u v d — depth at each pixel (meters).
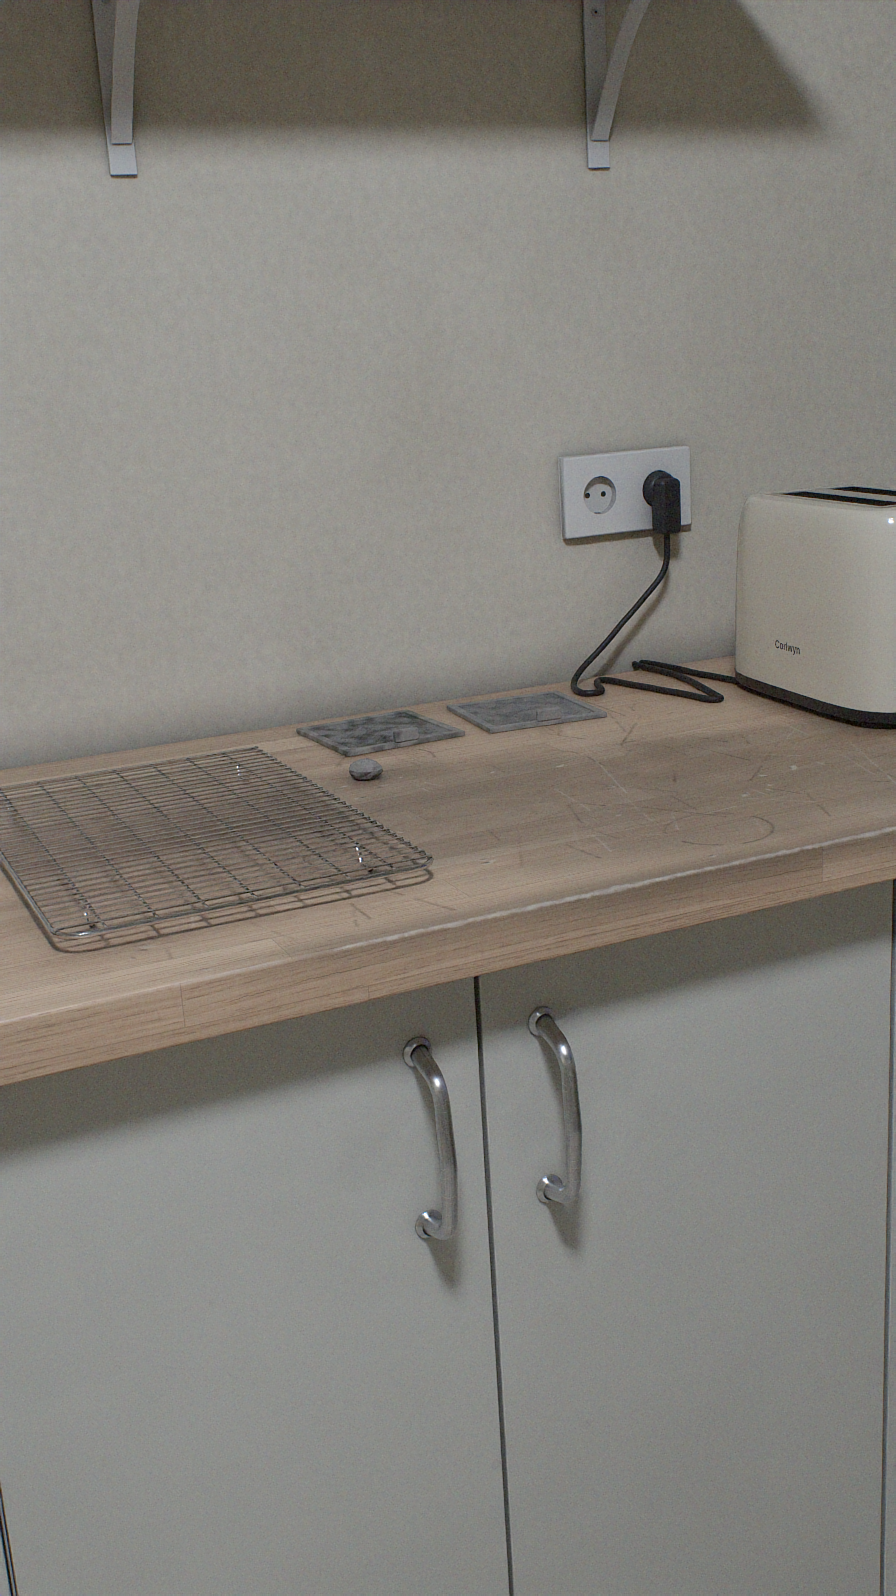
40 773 1.430
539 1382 1.156
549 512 1.642
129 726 1.508
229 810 1.274
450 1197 1.033
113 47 1.323
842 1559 1.335
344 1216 1.055
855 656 1.393
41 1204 0.963
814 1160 1.220
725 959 1.140
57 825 1.262
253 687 1.550
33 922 1.042
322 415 1.518
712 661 1.733
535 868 1.087
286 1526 1.091
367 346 1.522
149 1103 0.978
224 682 1.537
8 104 1.344
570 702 1.565
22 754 1.471
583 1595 1.221
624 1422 1.199
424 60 1.483
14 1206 0.956
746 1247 1.211
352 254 1.495
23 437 1.409
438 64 1.489
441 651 1.626
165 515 1.477
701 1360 1.217
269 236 1.459
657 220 1.619
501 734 1.467
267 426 1.498
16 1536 1.006
